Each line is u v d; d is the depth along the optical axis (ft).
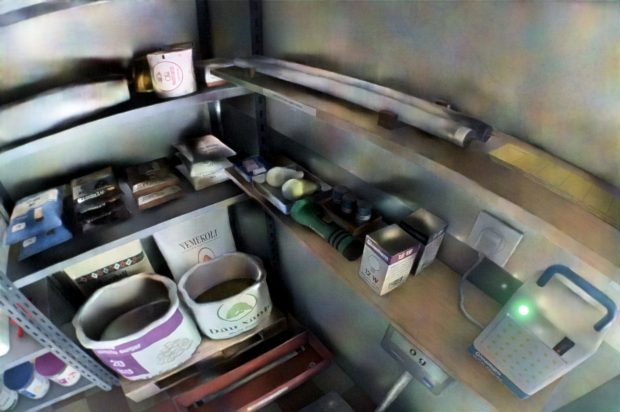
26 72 2.429
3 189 2.904
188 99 2.561
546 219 0.824
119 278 4.047
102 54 2.871
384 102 1.304
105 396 3.938
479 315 1.733
